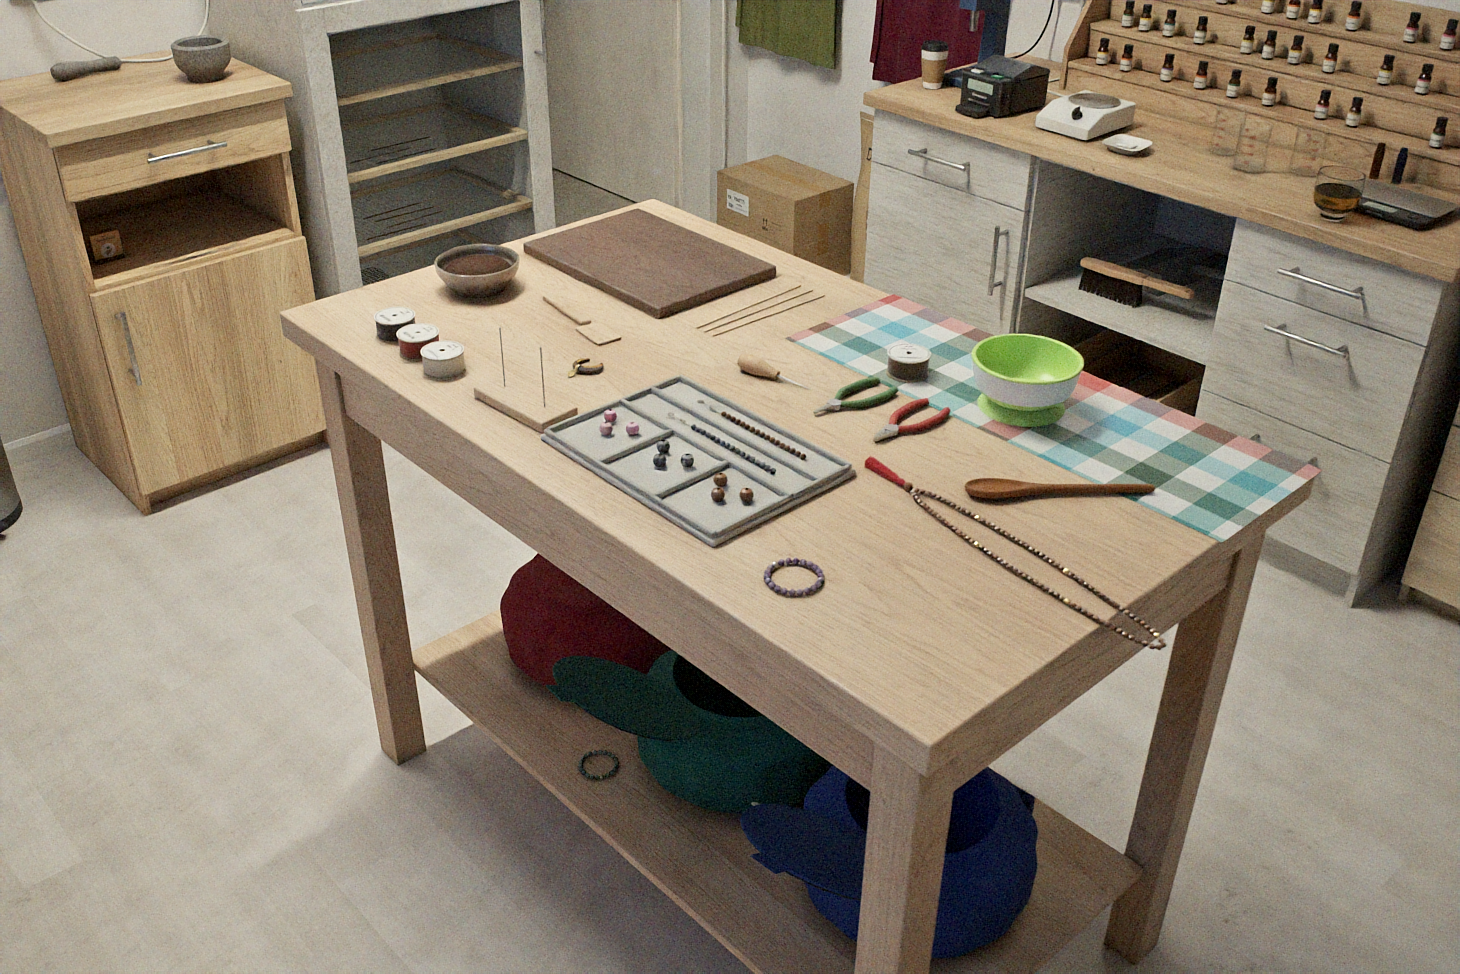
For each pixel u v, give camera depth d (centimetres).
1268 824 232.0
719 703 226.9
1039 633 137.2
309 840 227.6
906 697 128.9
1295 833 230.2
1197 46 310.1
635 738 220.3
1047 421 173.5
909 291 343.3
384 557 221.7
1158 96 314.0
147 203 324.2
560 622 222.5
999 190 311.1
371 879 220.6
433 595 286.2
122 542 301.9
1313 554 283.9
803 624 138.3
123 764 242.4
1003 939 186.5
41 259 300.0
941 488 160.5
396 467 329.9
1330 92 286.8
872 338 194.4
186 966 205.5
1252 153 278.6
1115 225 335.9
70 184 268.8
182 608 281.6
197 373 303.8
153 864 222.7
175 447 307.4
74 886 218.4
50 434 332.2
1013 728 143.0
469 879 220.8
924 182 326.8
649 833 202.8
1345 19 295.5
